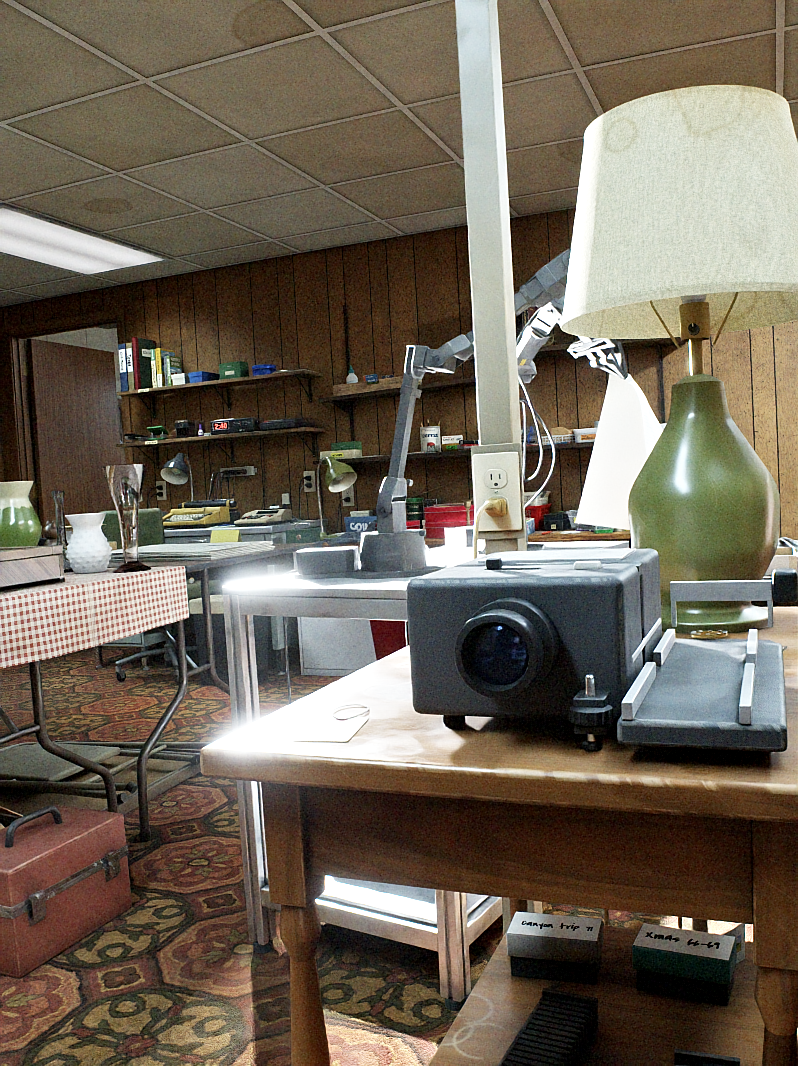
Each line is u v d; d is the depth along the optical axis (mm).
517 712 669
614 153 1001
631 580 672
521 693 648
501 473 1338
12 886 1707
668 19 2552
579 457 4487
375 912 1641
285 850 704
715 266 932
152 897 2060
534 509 4296
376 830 682
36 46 2493
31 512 2270
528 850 638
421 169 3741
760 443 4164
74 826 1927
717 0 2450
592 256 1019
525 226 4493
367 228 4574
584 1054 967
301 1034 717
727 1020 1014
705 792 549
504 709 672
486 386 1346
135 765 3061
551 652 637
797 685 770
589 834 620
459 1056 983
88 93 2822
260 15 2419
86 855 1889
